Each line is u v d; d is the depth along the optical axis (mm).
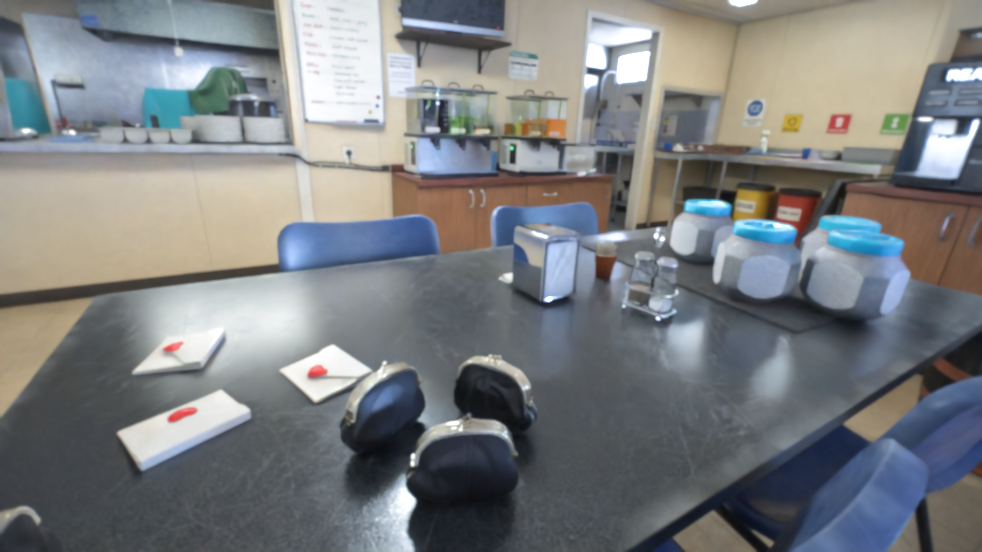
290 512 388
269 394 554
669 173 4969
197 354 618
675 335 760
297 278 966
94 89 5193
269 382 579
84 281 2575
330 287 921
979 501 1356
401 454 461
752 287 871
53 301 2527
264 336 702
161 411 514
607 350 699
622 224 5284
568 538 373
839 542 296
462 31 3073
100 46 5110
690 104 5450
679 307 885
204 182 2731
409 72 3164
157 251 2714
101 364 606
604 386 599
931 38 3517
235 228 2895
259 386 570
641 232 1548
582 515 396
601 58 6385
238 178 2818
